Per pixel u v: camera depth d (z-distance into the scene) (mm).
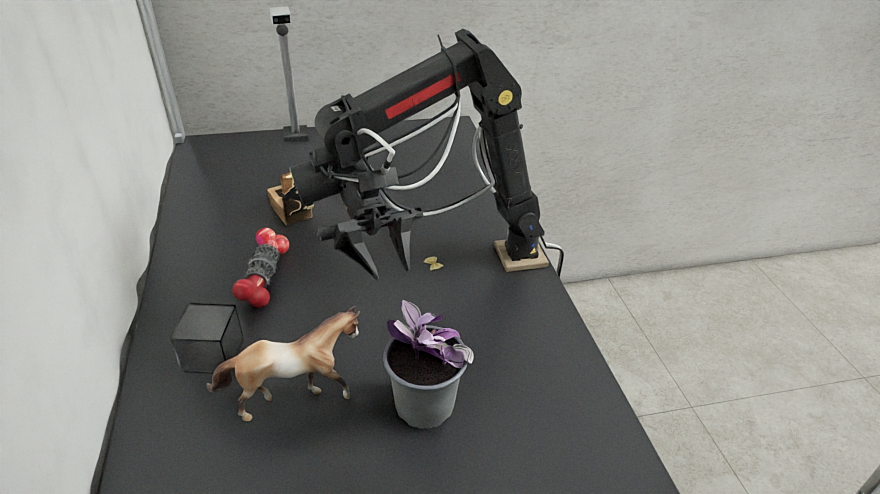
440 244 1263
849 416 1860
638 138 1953
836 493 1662
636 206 2130
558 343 1060
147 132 1328
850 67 1964
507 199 1097
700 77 1864
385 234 1283
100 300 949
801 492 1661
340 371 996
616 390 985
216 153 1513
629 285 2288
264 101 1616
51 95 836
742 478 1686
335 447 888
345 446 890
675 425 1812
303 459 872
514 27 1640
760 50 1852
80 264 885
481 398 964
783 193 2248
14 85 748
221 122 1626
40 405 717
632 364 1989
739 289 2291
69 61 920
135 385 962
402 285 1162
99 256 956
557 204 2048
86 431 835
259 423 915
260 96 1605
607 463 883
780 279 2344
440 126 1662
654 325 2130
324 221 1311
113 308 998
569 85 1783
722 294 2266
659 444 1760
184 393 953
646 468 879
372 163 1502
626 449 902
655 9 1697
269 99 1616
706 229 2276
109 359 939
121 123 1140
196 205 1341
